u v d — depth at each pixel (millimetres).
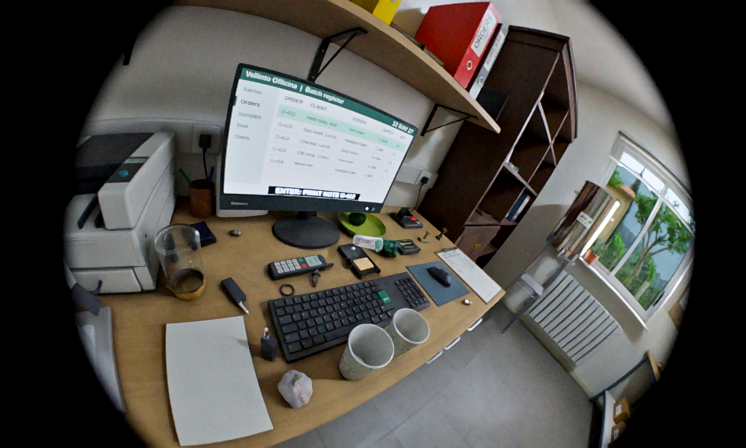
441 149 1111
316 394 291
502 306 2127
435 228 1153
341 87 624
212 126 447
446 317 582
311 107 418
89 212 148
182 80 337
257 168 439
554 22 778
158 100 322
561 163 1640
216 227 497
